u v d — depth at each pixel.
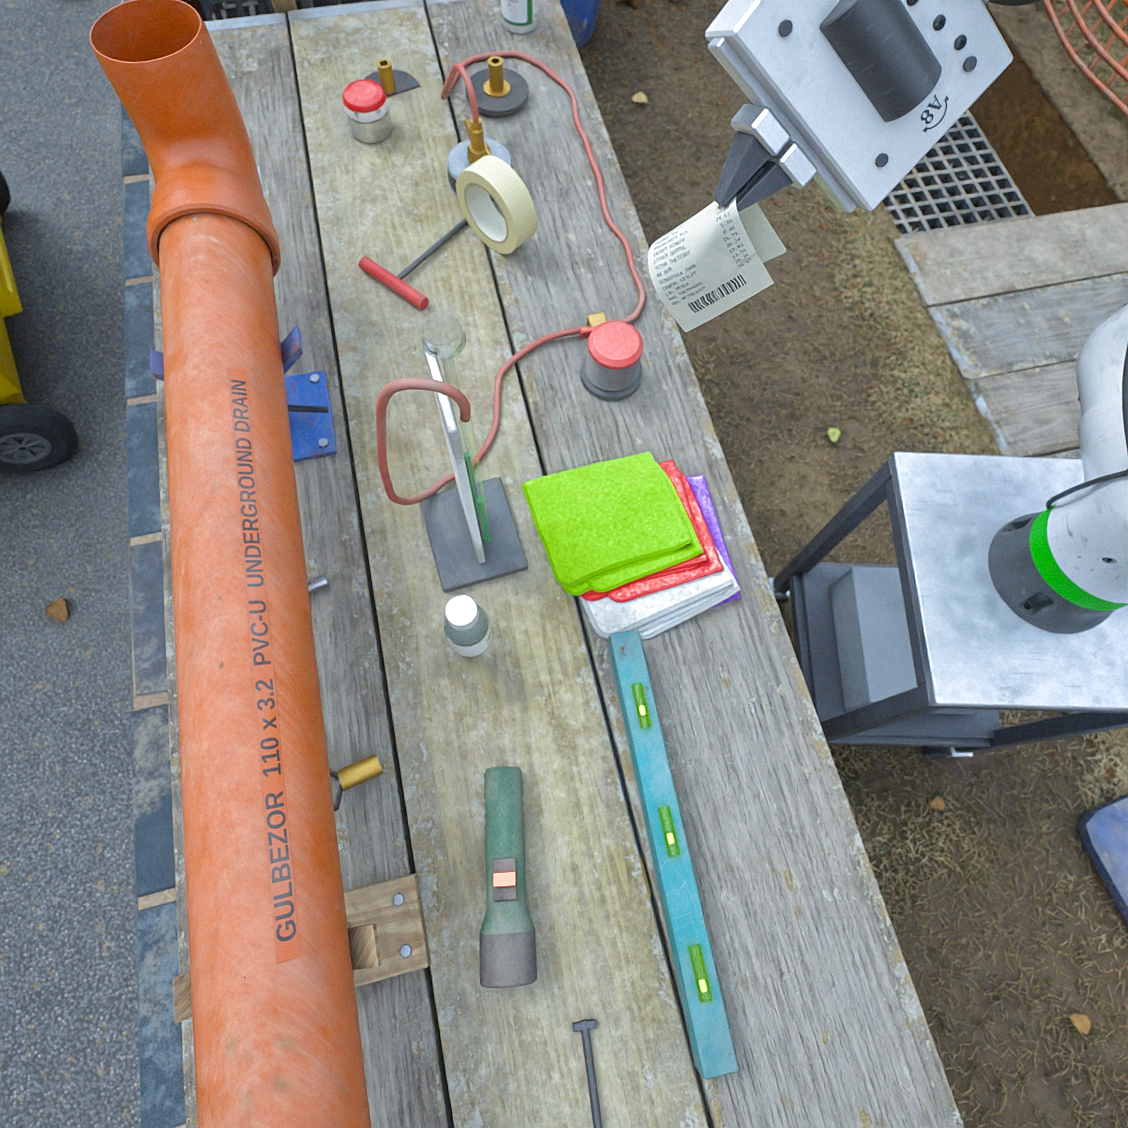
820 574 1.292
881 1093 0.638
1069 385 1.736
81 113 1.937
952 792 1.374
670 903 0.651
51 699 1.369
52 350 1.656
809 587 1.282
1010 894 1.313
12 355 1.484
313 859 0.525
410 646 0.768
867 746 1.393
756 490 1.599
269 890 0.498
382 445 0.599
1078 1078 1.212
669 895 0.653
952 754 1.312
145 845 0.807
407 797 0.712
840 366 1.731
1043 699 0.817
